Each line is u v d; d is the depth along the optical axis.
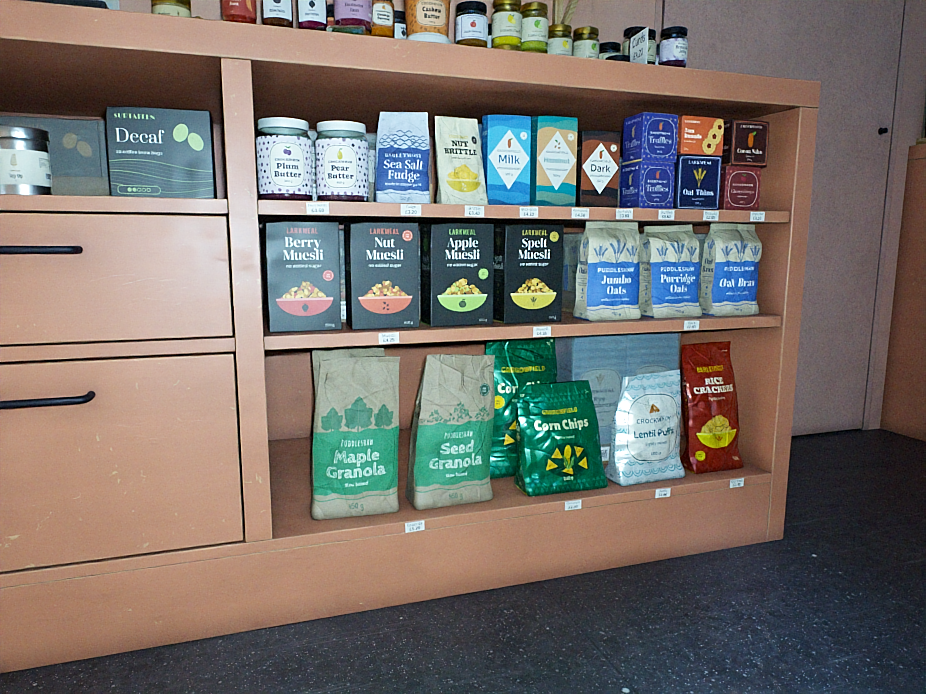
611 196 1.266
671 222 1.330
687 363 1.404
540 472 1.278
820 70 2.009
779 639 1.073
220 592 1.068
